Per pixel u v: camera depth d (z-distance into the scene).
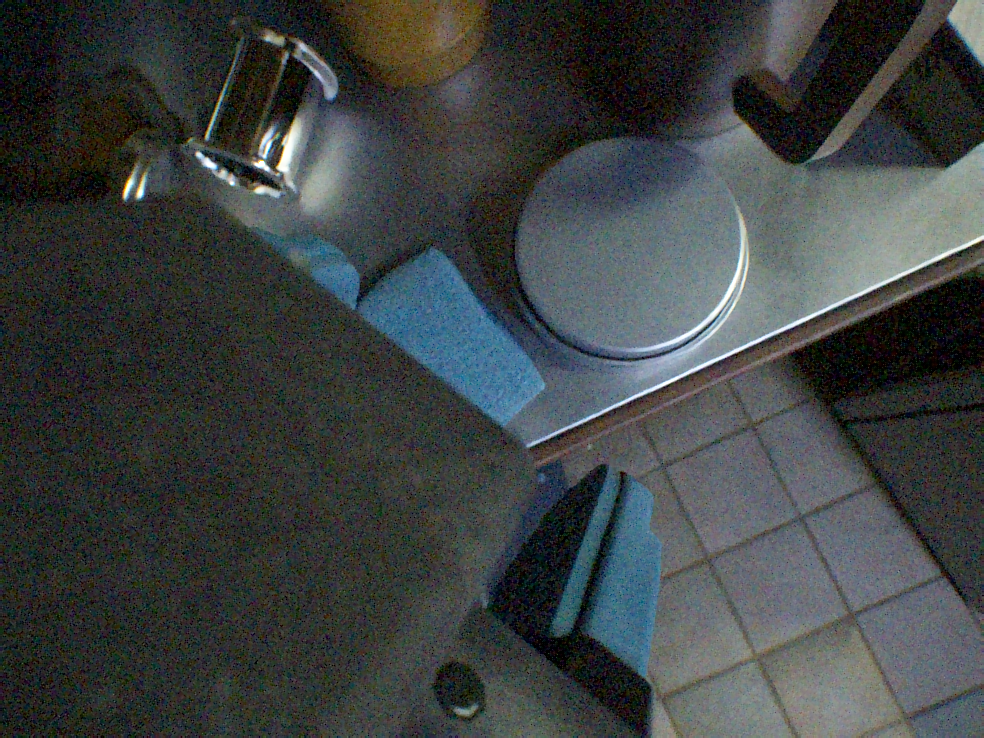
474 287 0.338
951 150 0.313
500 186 0.344
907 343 1.189
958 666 1.106
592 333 0.296
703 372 0.321
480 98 0.353
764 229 0.326
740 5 0.233
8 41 0.350
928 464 0.975
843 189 0.324
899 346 1.189
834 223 0.322
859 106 0.211
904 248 0.317
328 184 0.355
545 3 0.356
